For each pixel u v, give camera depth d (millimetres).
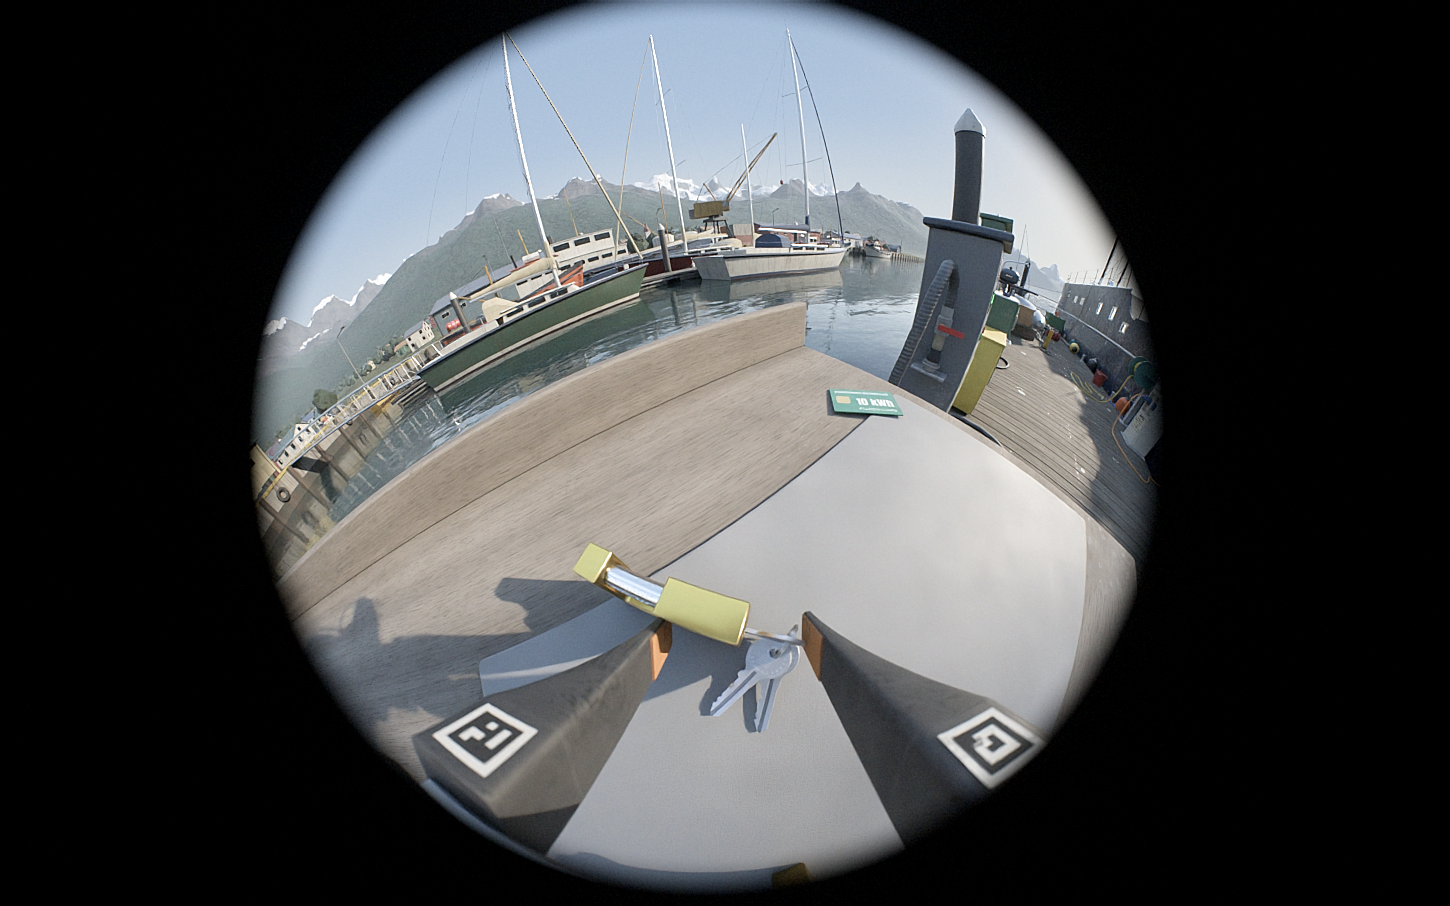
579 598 149
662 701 95
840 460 209
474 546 182
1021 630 63
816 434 244
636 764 65
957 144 945
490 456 221
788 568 148
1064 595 57
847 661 54
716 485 214
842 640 68
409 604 124
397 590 131
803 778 53
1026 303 2900
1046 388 1432
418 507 181
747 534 172
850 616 117
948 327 571
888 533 150
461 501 217
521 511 214
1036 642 51
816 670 73
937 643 87
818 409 274
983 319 482
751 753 69
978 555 115
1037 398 1341
